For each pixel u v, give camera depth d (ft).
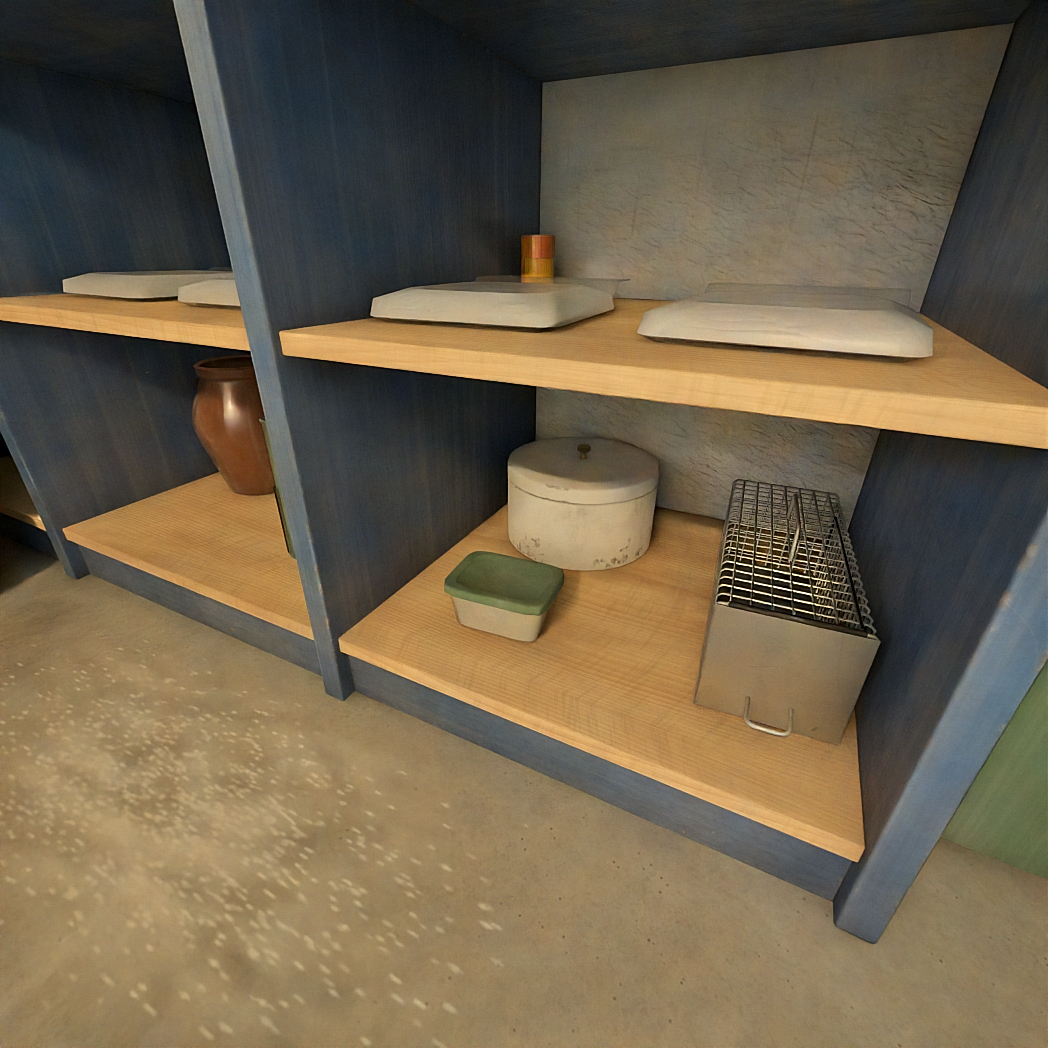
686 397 1.042
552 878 1.495
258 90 1.272
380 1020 1.216
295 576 2.323
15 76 2.202
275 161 1.348
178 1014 1.222
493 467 2.768
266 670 2.219
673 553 2.533
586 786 1.713
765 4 1.621
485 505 2.778
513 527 2.531
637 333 1.490
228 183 1.291
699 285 2.470
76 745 1.877
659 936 1.371
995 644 0.944
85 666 2.229
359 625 2.026
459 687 1.749
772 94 2.083
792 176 2.158
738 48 1.972
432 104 1.804
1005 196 1.404
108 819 1.636
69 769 1.790
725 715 1.649
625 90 2.294
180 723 1.968
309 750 1.868
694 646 1.937
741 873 1.512
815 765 1.492
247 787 1.737
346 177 1.553
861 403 0.914
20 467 2.533
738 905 1.438
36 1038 1.183
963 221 1.778
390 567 2.151
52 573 2.858
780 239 2.261
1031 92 1.394
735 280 2.397
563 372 1.136
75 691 2.104
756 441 2.638
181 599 2.482
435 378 2.151
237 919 1.396
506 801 1.702
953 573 1.151
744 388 0.988
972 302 1.470
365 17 1.495
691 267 2.455
